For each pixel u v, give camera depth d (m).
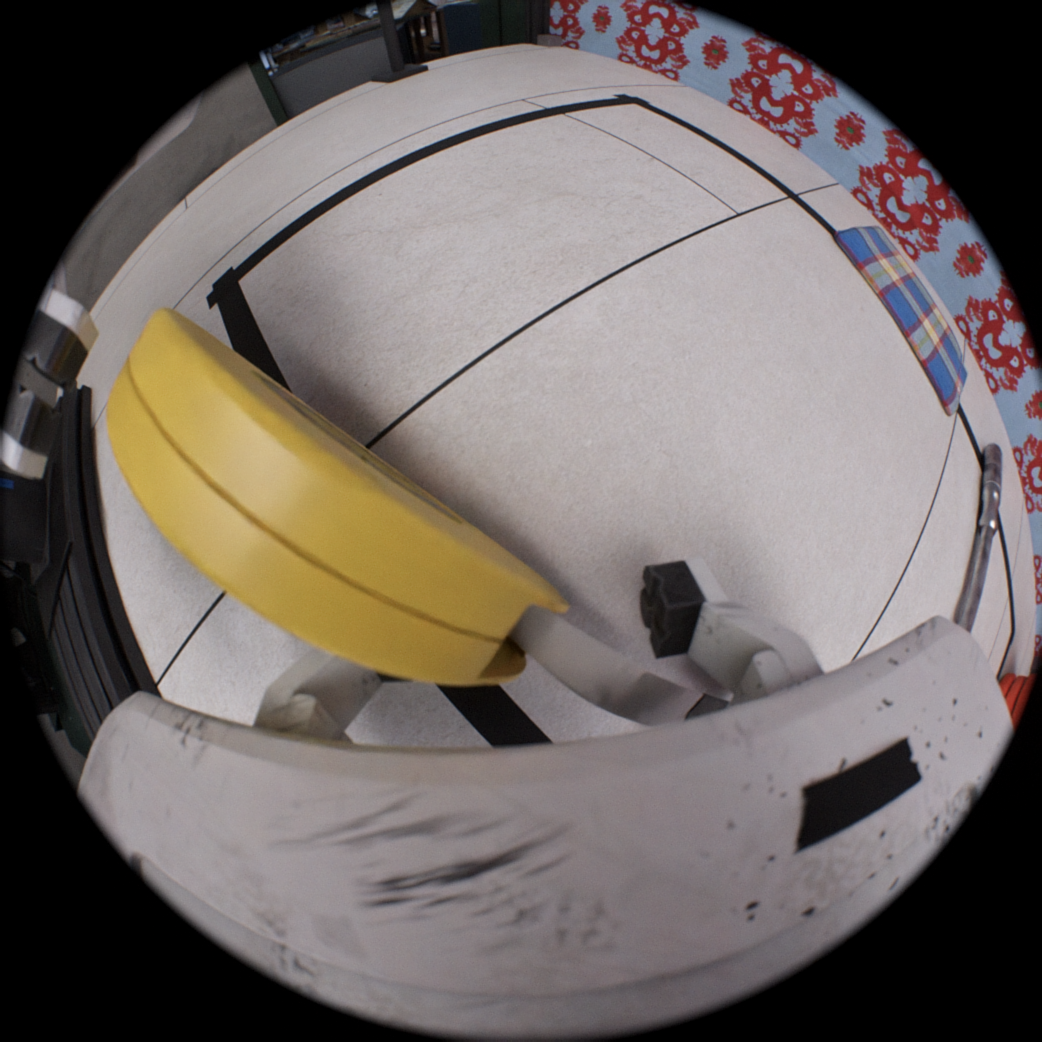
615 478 0.156
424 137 0.194
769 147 0.206
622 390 0.161
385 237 0.175
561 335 0.165
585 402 0.161
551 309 0.167
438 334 0.165
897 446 0.160
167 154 0.312
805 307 0.171
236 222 0.186
